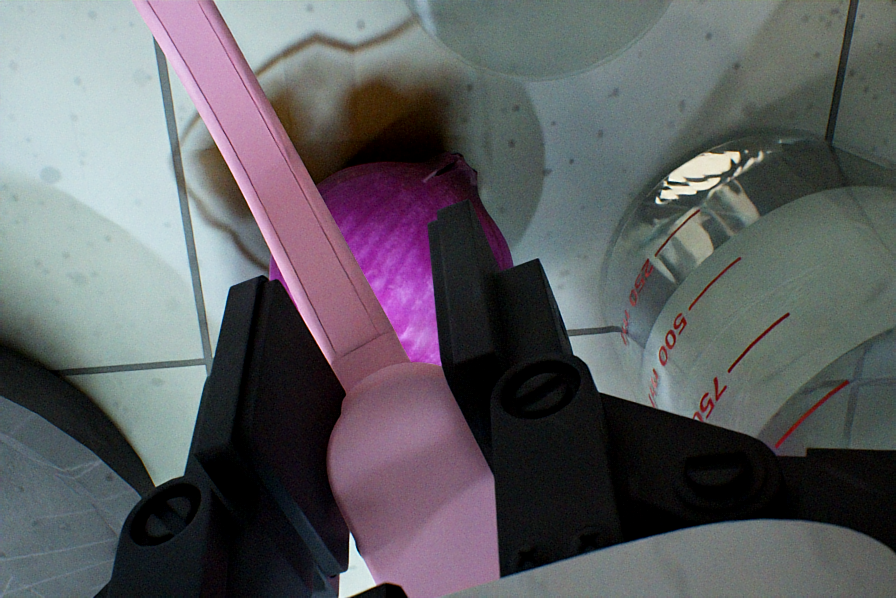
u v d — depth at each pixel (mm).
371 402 141
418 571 133
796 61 291
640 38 281
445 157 269
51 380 293
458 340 117
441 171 269
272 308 144
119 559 112
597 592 77
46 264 291
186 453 330
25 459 297
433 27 272
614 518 91
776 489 94
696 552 77
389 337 169
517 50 278
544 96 286
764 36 286
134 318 303
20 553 314
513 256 310
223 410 124
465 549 134
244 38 267
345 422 140
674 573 76
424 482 137
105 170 279
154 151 279
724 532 78
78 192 282
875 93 299
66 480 267
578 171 299
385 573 134
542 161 296
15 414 255
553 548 91
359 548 136
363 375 166
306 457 136
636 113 292
